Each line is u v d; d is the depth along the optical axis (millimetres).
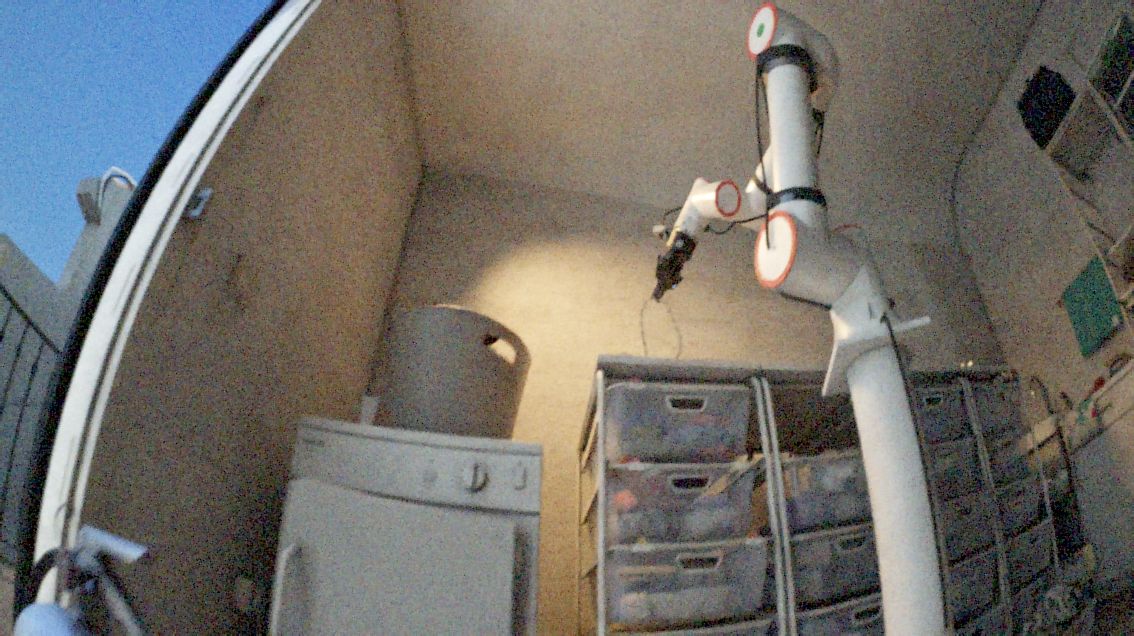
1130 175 989
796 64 761
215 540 710
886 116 2271
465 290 1991
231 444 810
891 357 620
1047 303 1721
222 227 767
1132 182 980
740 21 1847
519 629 778
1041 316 1771
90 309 543
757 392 1062
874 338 617
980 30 1714
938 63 1942
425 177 2310
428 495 885
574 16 1798
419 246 2086
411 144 2074
